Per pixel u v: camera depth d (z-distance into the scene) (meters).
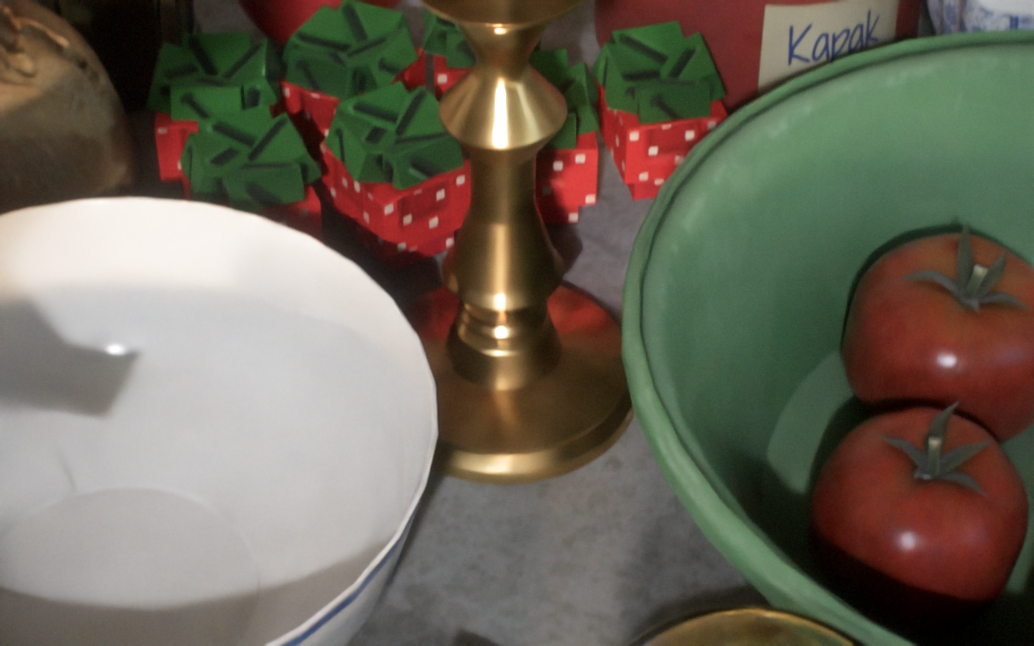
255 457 0.645
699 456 0.555
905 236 0.701
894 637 0.500
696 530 0.644
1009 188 0.706
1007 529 0.585
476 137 0.602
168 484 0.649
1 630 0.606
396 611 0.619
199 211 0.641
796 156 0.670
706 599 0.623
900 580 0.580
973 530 0.578
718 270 0.642
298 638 0.520
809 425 0.669
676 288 0.613
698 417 0.595
